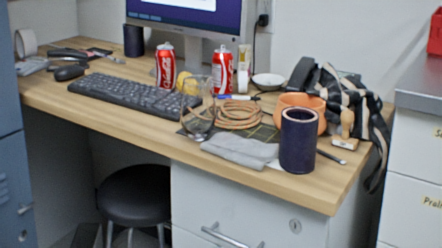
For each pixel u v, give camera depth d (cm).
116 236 165.5
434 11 110.8
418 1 122.4
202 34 141.7
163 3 147.8
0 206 132.6
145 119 118.8
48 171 195.0
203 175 105.8
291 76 127.2
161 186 149.4
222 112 123.1
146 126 114.8
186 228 113.5
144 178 153.6
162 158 187.2
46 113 188.9
